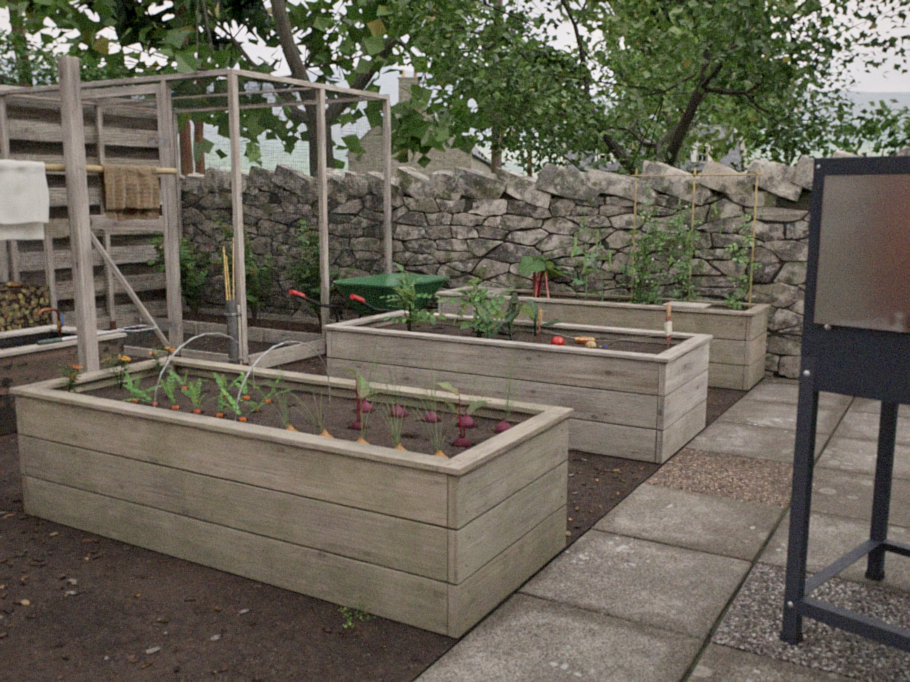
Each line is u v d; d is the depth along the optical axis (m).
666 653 2.338
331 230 7.607
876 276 2.106
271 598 2.658
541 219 6.618
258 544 2.741
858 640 2.410
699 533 3.172
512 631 2.455
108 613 2.560
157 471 2.931
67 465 3.172
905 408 5.047
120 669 2.258
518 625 2.490
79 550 3.014
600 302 5.916
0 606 2.603
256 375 3.584
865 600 2.648
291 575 2.689
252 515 2.736
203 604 2.618
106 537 3.128
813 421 2.289
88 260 3.537
